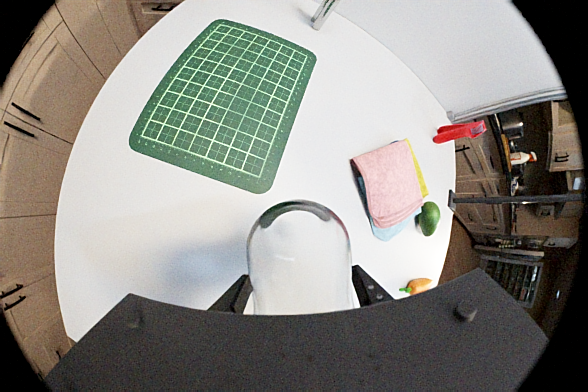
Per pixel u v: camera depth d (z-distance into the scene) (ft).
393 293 1.070
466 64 0.777
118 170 0.578
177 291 0.653
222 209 0.731
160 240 0.642
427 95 1.358
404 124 1.137
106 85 0.516
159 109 0.629
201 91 0.690
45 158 0.926
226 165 0.729
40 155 0.804
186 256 0.676
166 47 0.619
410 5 0.604
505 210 2.730
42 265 0.914
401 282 1.098
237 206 0.751
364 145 0.979
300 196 0.841
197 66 0.677
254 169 0.767
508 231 3.534
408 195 0.915
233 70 0.735
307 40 0.887
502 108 0.776
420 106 1.265
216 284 0.711
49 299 0.893
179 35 0.636
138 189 0.613
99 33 0.819
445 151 1.401
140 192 0.617
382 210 0.894
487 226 4.400
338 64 0.952
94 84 1.391
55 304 1.026
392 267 1.054
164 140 0.643
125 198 0.591
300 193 0.841
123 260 0.575
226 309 0.234
